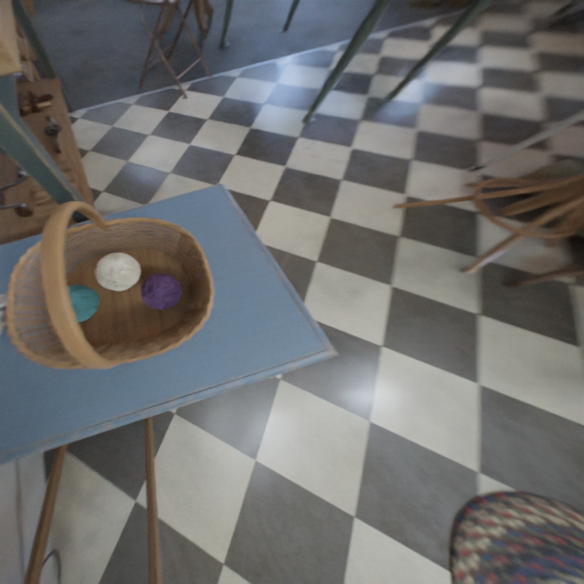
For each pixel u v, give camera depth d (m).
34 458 0.665
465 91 1.249
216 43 1.720
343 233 0.940
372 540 0.566
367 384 0.707
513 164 1.014
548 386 0.667
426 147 1.101
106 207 1.112
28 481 0.618
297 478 0.628
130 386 0.322
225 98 1.411
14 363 0.349
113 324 0.354
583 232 0.855
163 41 1.808
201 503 0.623
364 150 1.127
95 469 0.675
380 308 0.801
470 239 0.881
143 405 0.310
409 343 0.746
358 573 0.546
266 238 0.961
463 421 0.650
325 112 1.274
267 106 1.341
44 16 2.254
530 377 0.680
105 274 0.313
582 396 0.651
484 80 1.275
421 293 0.811
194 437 0.687
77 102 1.535
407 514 0.580
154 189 1.135
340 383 0.715
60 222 0.172
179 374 0.323
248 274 0.379
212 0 2.070
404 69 1.381
